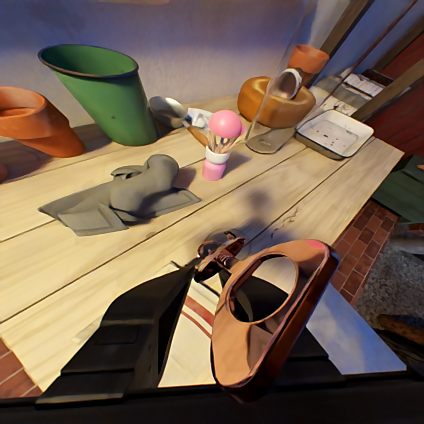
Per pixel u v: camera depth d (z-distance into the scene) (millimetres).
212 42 273
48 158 216
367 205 1354
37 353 128
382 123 1095
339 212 267
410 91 877
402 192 1092
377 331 821
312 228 240
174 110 296
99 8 172
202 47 271
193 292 164
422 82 815
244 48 321
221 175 240
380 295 964
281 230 228
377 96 427
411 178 995
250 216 231
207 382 137
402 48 776
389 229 1256
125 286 161
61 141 191
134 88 175
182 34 237
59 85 206
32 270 154
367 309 906
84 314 145
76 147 215
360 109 470
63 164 216
